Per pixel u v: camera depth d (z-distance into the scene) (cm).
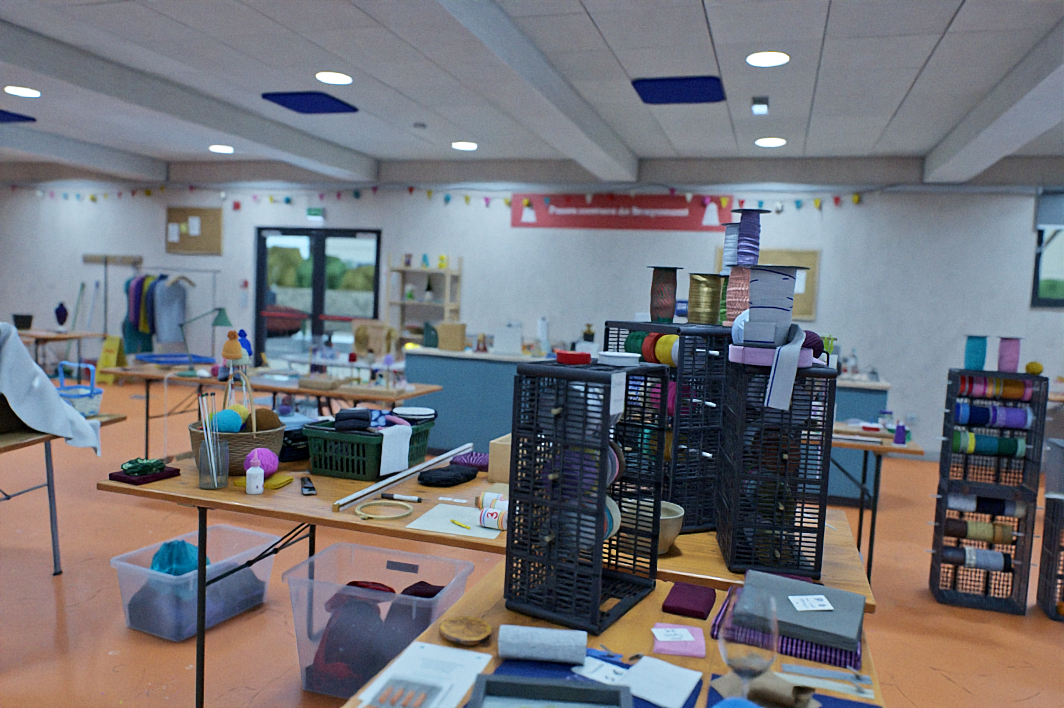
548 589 162.1
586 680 125.1
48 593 328.7
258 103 636.3
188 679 264.0
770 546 180.7
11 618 303.4
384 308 896.9
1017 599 368.4
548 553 146.5
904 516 524.3
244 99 624.7
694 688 124.1
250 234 947.9
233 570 247.8
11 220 1067.7
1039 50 402.2
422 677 123.5
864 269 735.9
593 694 115.5
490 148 782.1
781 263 757.4
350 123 696.1
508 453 250.9
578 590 143.8
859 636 139.9
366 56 492.0
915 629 336.7
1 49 456.1
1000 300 702.2
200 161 964.4
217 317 503.6
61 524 419.6
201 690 236.4
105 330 814.9
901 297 727.4
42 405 297.6
